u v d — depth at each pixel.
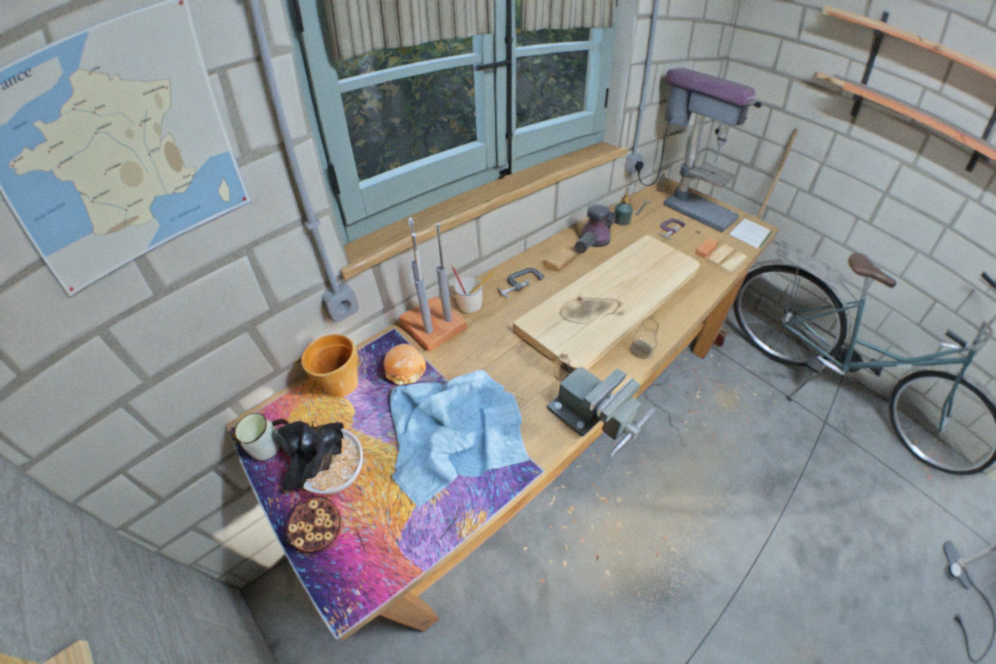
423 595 1.414
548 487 1.752
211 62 0.547
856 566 1.357
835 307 1.728
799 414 1.969
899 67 1.208
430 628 1.323
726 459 1.812
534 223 1.469
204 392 0.882
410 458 0.903
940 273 1.474
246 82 0.614
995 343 1.332
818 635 1.183
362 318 1.148
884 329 1.845
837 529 1.496
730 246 1.555
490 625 1.338
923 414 1.803
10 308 0.461
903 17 1.073
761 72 1.729
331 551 0.756
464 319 1.250
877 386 2.006
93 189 0.503
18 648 0.302
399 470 0.881
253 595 1.348
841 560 1.390
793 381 2.132
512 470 0.902
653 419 1.993
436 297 1.278
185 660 0.725
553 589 1.436
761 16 1.557
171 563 1.006
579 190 1.556
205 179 0.653
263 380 1.003
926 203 1.402
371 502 0.840
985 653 0.883
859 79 1.380
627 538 1.574
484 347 1.169
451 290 1.272
